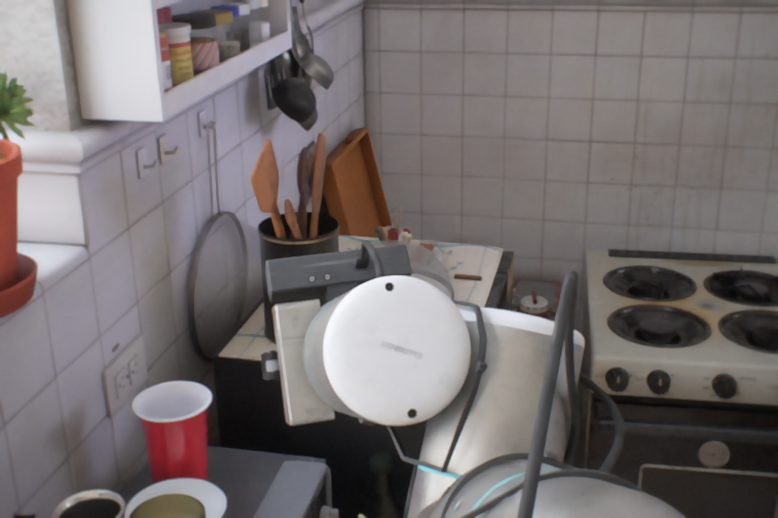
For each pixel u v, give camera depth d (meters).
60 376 1.184
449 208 2.683
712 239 2.557
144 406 1.213
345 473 1.424
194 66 1.344
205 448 1.217
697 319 2.122
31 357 1.119
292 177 2.039
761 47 2.362
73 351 1.210
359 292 0.643
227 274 1.709
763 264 2.401
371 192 2.555
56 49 1.150
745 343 2.068
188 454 1.192
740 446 2.011
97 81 1.183
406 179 2.680
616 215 2.589
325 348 0.638
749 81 2.396
